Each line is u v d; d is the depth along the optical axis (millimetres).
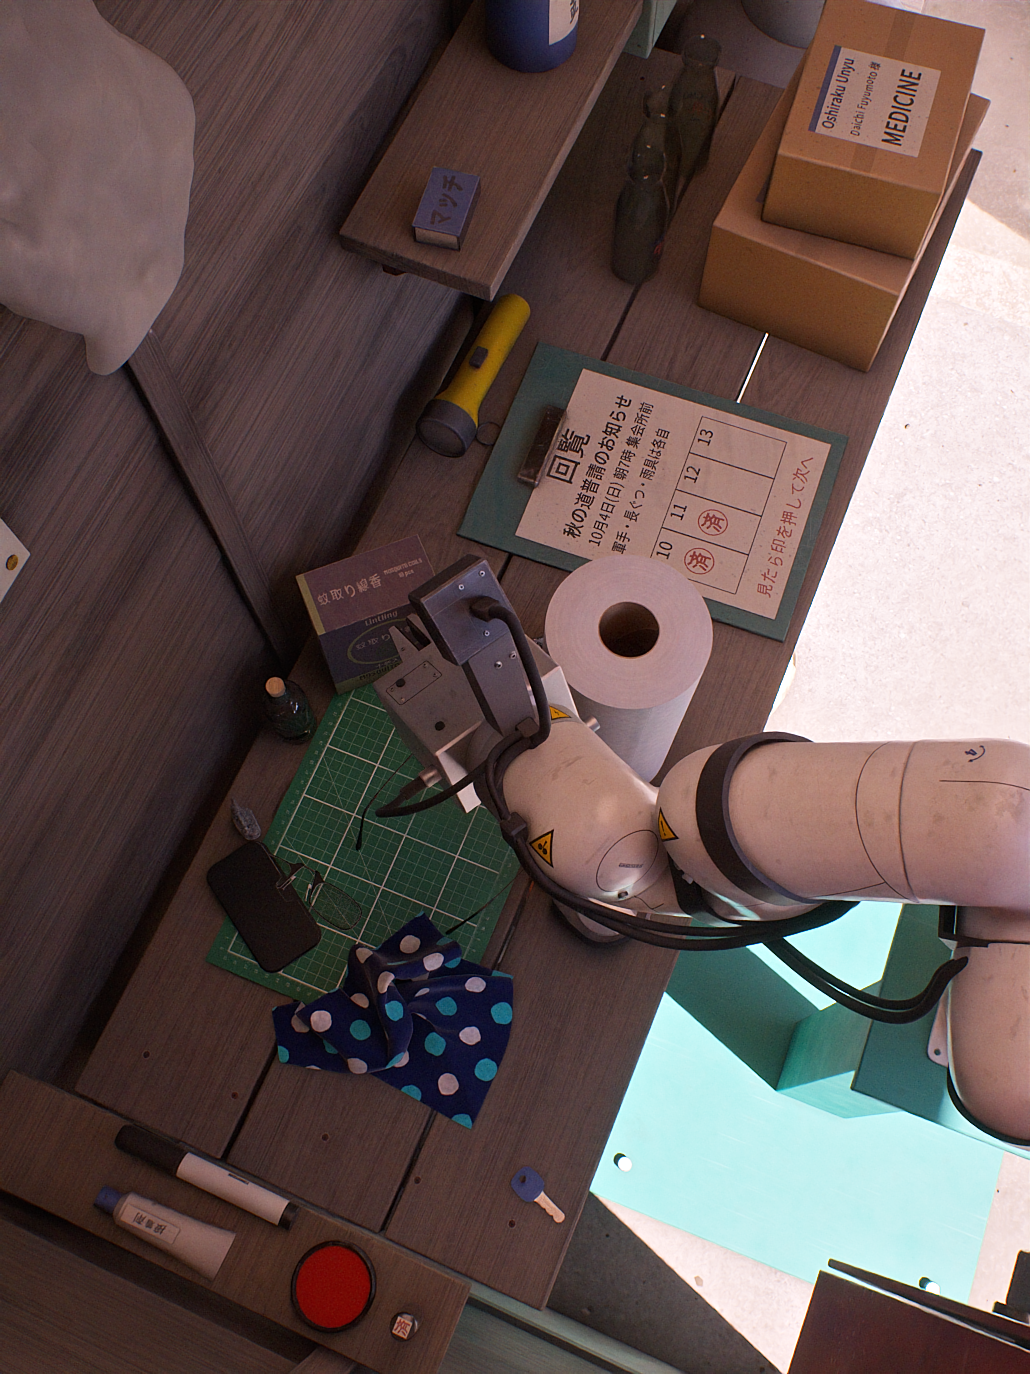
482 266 894
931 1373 365
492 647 646
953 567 1943
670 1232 1623
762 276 1185
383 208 912
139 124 540
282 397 940
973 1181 1630
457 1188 986
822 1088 1469
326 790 1093
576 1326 1532
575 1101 1008
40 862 849
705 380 1237
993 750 551
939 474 1999
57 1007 969
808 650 1897
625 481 1191
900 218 1097
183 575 894
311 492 1072
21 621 716
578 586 904
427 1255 970
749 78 1368
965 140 1185
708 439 1206
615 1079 1014
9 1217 823
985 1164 1637
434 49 971
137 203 567
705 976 1721
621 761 689
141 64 534
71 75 492
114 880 983
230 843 1081
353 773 1098
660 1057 1685
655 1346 1578
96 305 575
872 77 1101
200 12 658
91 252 550
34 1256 738
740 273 1195
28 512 685
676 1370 1546
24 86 474
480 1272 966
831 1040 1422
